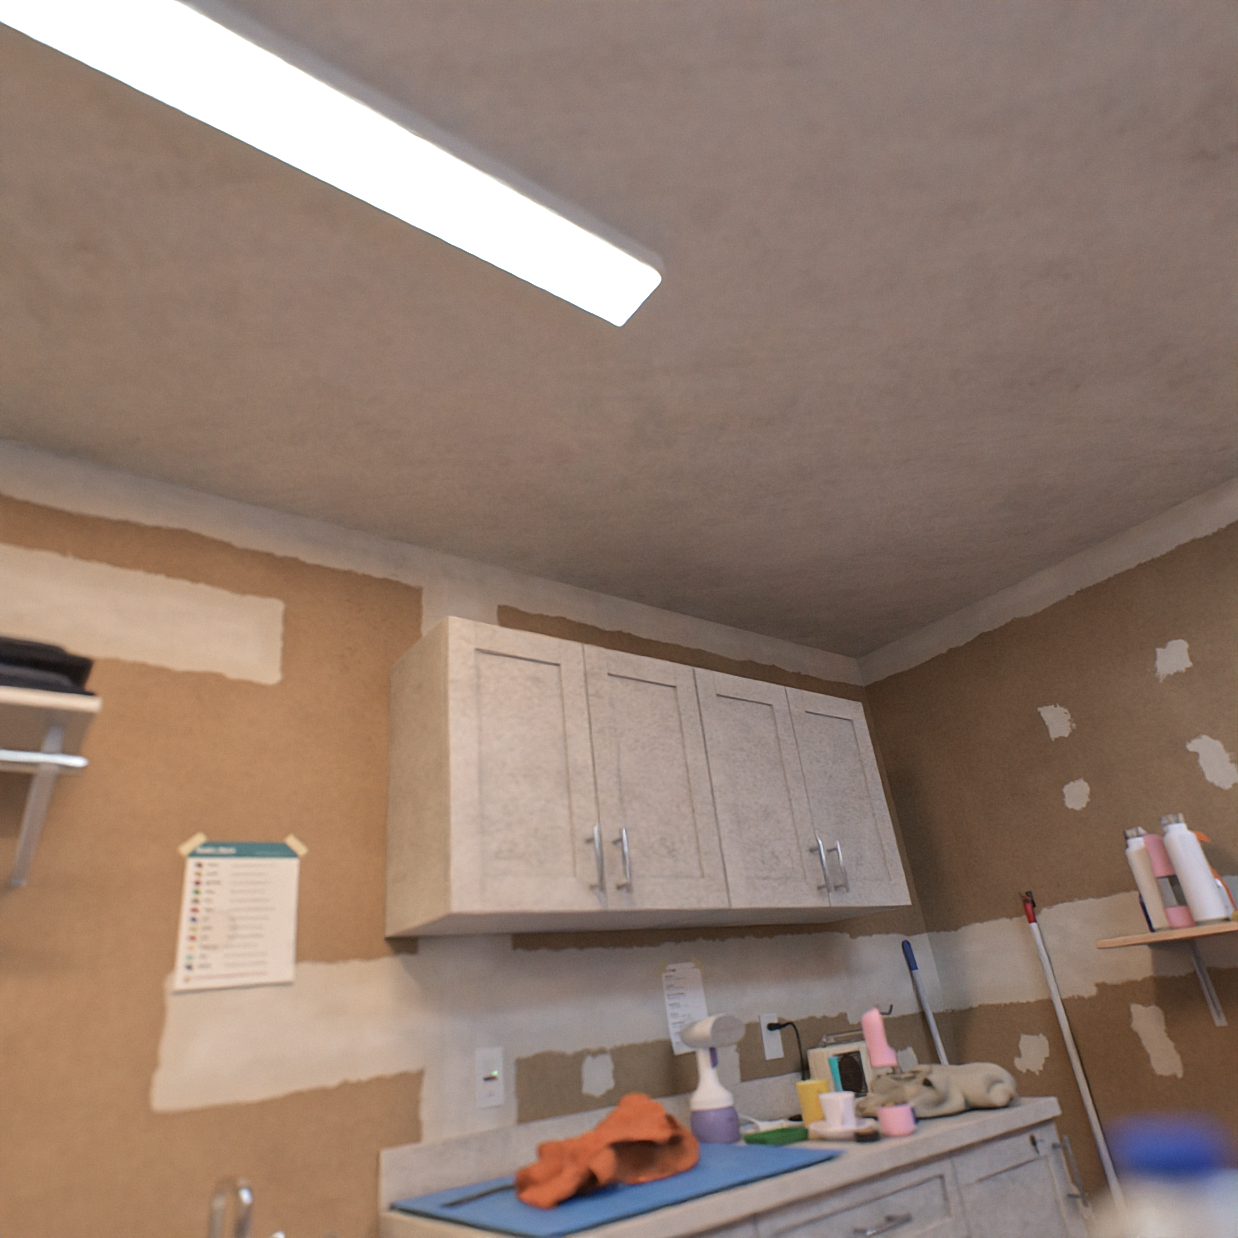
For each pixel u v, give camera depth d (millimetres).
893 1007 2673
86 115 1188
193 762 1714
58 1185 1329
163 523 1887
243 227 1372
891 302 1673
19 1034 1376
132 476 1890
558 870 1760
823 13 1170
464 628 1867
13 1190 1296
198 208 1334
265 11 1095
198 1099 1484
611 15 1143
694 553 2495
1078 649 2698
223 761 1750
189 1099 1476
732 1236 1375
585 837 1828
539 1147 1517
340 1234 1527
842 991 2565
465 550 2343
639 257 1455
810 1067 2278
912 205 1471
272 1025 1602
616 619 2651
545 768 1850
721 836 2078
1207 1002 2241
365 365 1675
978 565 2766
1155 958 2360
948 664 3070
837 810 2412
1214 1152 364
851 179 1412
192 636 1820
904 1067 2590
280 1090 1565
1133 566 2609
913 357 1825
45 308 1473
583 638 2529
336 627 2041
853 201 1451
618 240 1436
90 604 1722
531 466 2030
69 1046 1408
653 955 2200
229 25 1066
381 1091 1669
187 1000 1536
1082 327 1796
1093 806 2570
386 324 1587
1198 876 2045
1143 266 1658
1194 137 1409
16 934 1428
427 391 1760
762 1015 2330
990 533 2578
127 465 1870
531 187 1338
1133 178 1470
